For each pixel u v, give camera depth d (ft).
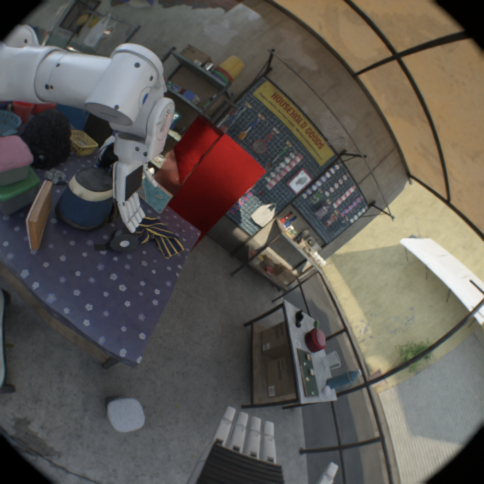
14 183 0.550
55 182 1.077
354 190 6.057
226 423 0.415
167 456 1.226
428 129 2.352
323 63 3.679
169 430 1.698
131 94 0.419
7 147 0.408
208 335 4.126
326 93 4.338
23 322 1.147
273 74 4.183
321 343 3.665
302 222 7.141
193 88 4.496
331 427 3.627
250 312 6.105
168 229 1.993
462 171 1.752
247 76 4.286
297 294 10.817
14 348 0.777
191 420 2.103
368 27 1.255
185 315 4.090
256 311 6.406
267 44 3.508
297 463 1.944
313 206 6.578
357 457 2.410
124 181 0.850
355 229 7.149
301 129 5.055
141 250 1.607
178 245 2.040
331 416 4.152
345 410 4.877
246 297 6.608
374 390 7.865
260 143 5.323
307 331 4.346
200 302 4.787
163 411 1.957
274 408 3.400
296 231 7.381
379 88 3.111
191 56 3.251
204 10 2.595
